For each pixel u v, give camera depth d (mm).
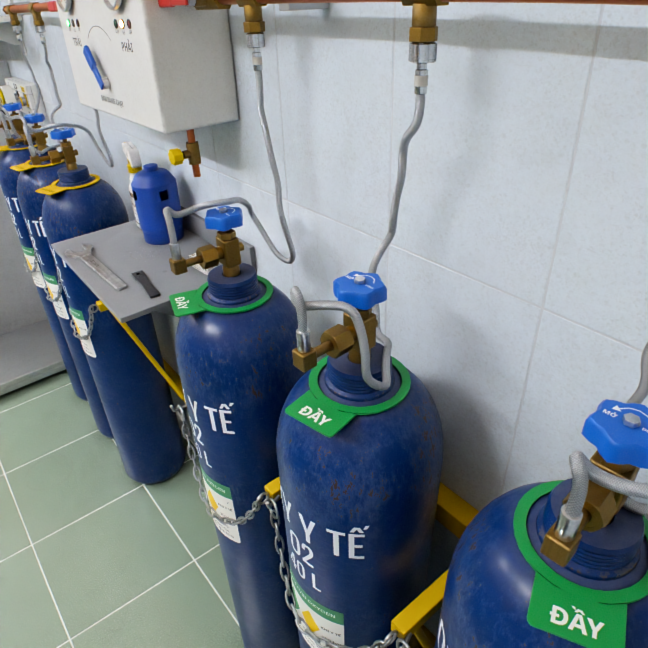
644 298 509
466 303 696
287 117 851
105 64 980
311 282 976
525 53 512
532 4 489
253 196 1027
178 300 851
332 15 693
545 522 463
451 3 554
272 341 832
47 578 1622
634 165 472
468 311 699
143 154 1399
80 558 1681
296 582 813
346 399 634
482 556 489
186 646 1441
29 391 2413
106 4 846
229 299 833
